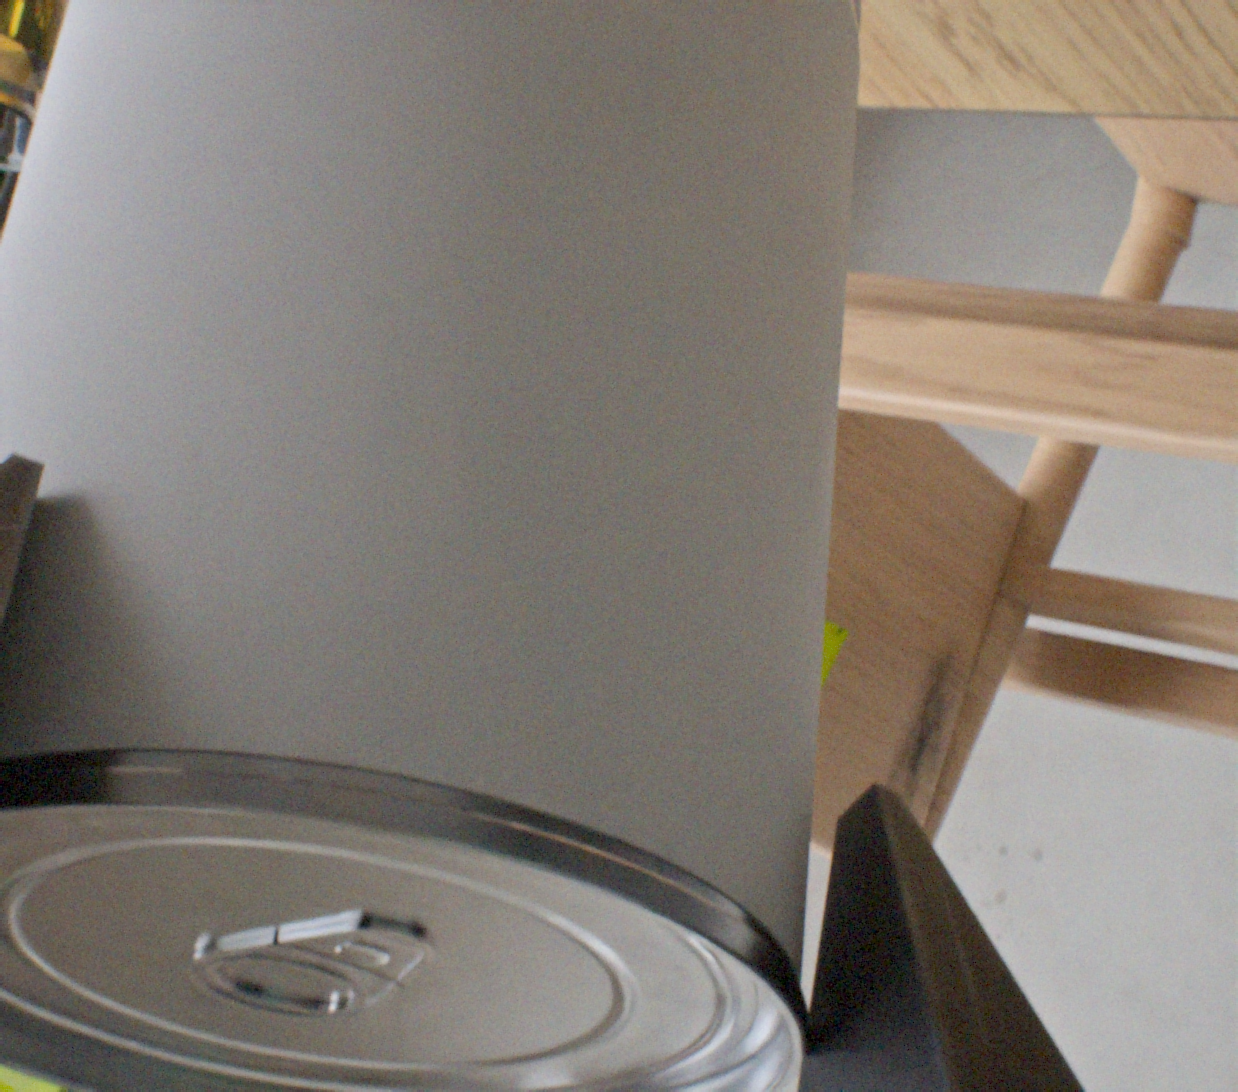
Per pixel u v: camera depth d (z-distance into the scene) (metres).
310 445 0.173
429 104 0.189
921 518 1.017
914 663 1.032
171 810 0.159
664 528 0.180
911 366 0.718
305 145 0.187
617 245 0.188
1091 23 0.571
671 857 0.170
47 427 0.182
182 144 0.191
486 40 0.193
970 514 1.050
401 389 0.176
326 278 0.180
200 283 0.182
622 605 0.175
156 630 0.166
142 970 0.200
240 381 0.176
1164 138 1.058
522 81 0.192
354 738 0.162
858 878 0.193
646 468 0.181
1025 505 1.090
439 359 0.177
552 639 0.170
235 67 0.193
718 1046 0.202
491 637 0.168
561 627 0.171
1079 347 0.688
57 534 0.174
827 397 0.209
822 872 1.415
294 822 0.158
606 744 0.169
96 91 0.202
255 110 0.190
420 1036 0.208
